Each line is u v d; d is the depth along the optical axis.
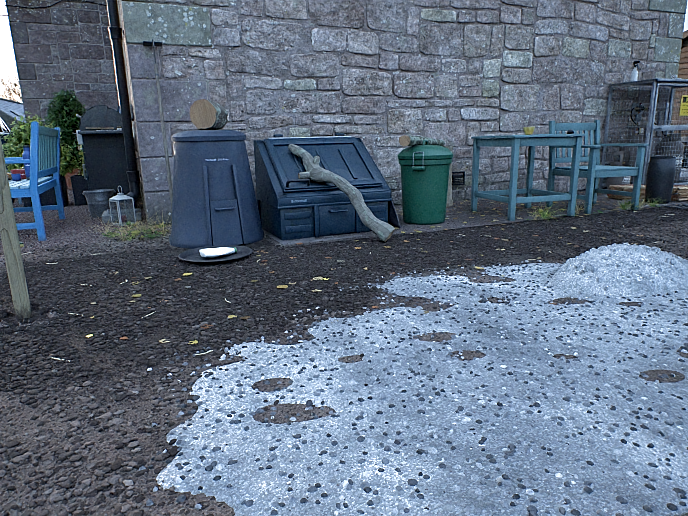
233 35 4.330
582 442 1.143
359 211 3.464
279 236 3.636
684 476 1.023
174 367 1.587
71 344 1.804
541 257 2.914
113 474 1.074
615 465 1.063
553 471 1.048
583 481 1.014
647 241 3.265
